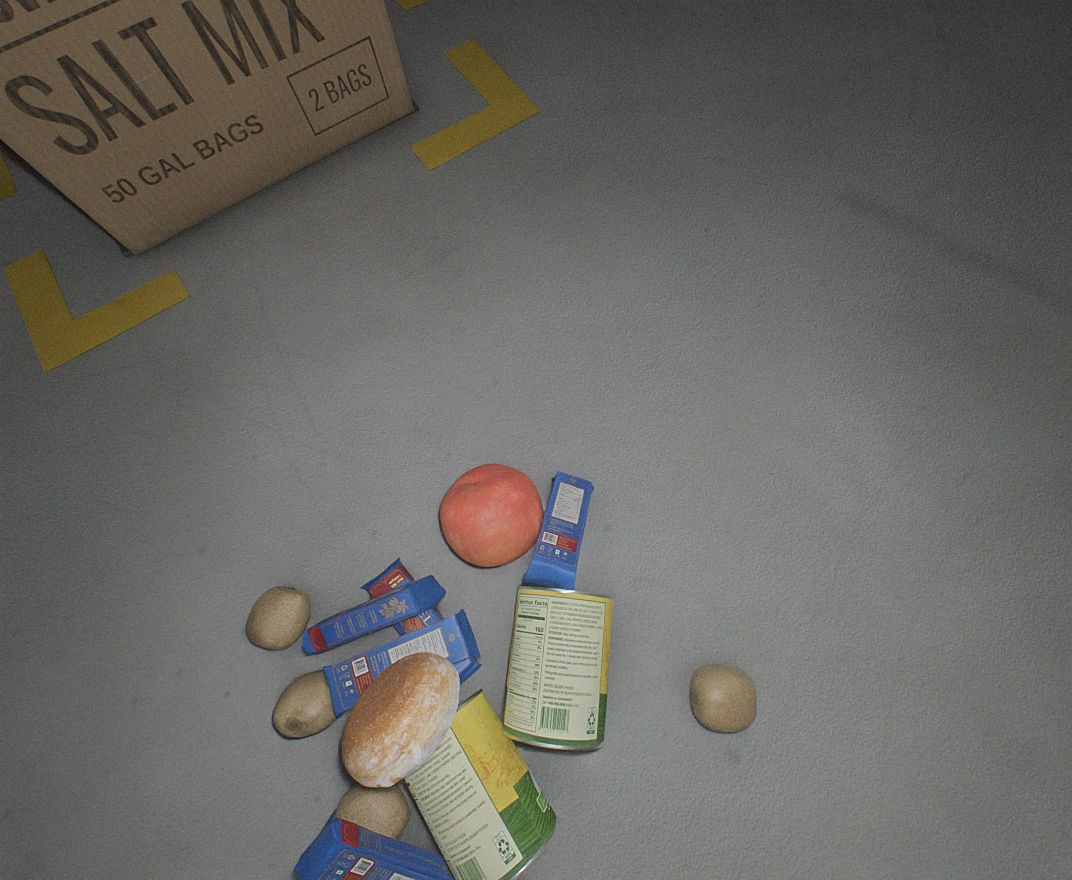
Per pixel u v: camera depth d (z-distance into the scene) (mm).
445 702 297
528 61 624
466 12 655
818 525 435
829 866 359
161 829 378
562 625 345
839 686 395
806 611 413
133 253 534
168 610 428
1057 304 496
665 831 369
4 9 355
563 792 378
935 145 563
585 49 627
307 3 453
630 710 394
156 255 546
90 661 417
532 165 571
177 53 428
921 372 477
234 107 483
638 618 415
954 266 513
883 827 365
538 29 641
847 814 369
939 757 378
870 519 435
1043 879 353
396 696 296
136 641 421
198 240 551
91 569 441
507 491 371
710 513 441
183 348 509
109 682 411
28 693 411
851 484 445
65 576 440
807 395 473
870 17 631
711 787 376
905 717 387
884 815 368
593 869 363
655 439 464
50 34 377
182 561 441
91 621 427
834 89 594
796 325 497
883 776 375
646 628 413
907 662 399
